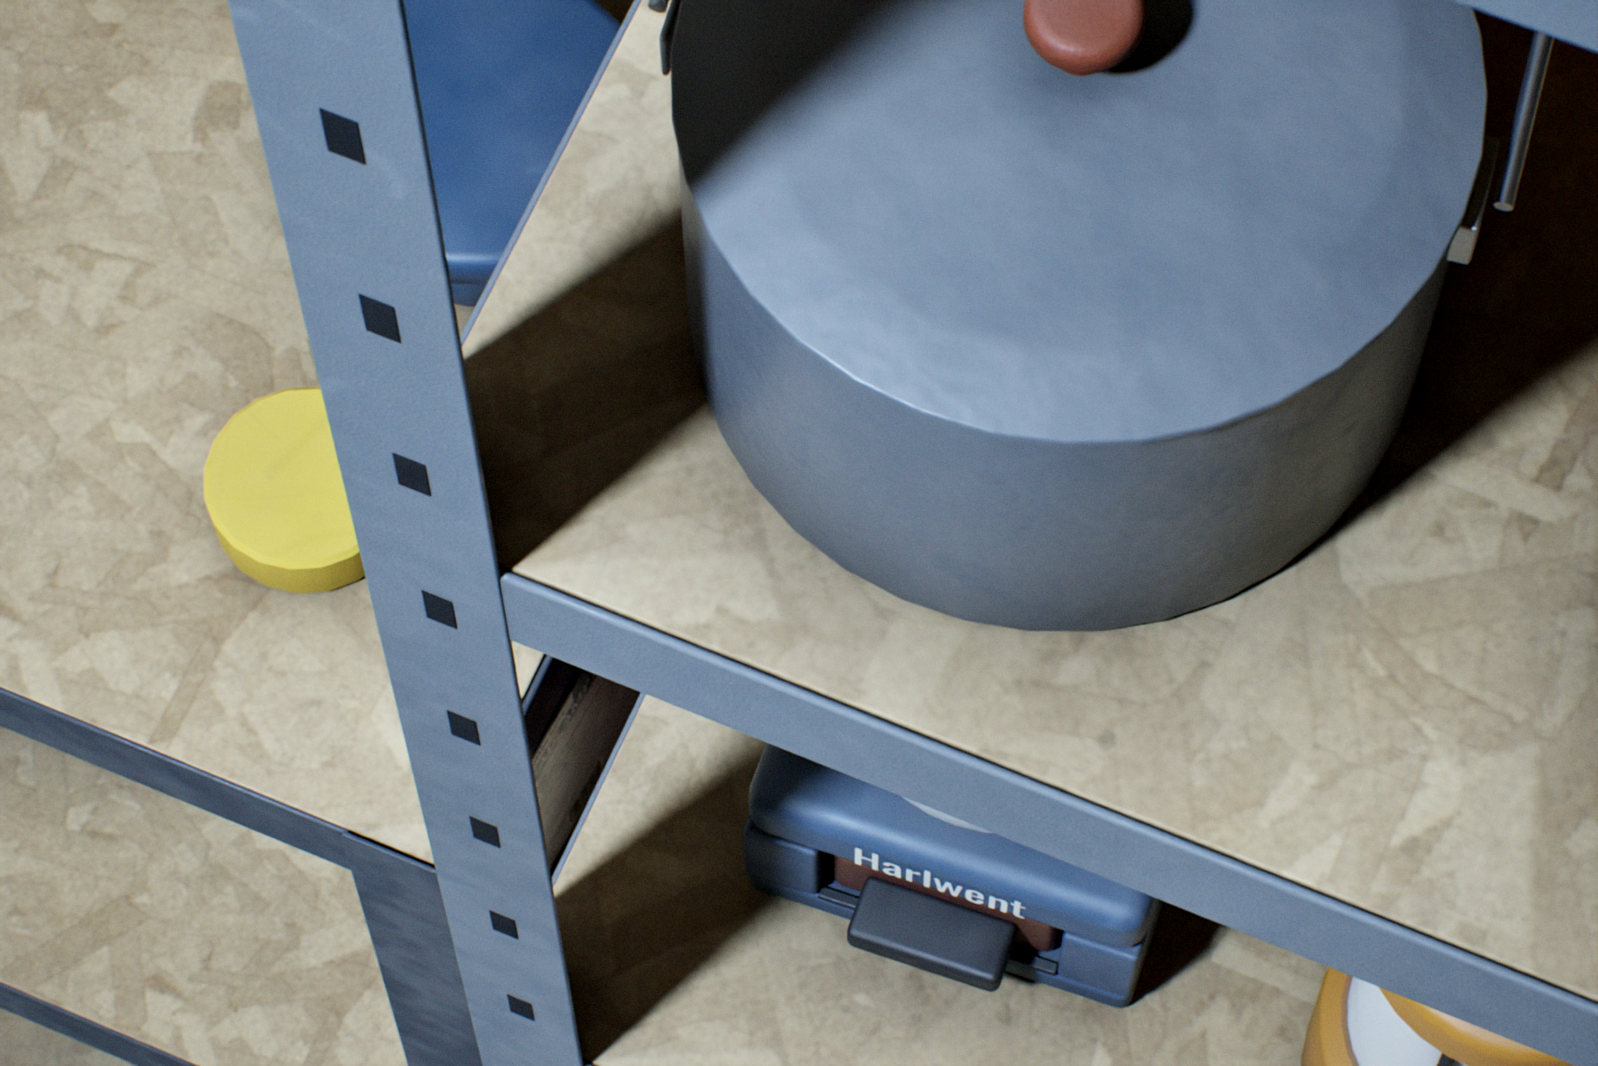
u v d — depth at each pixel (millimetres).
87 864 1838
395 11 776
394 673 1093
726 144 928
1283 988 1362
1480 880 974
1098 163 918
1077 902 1294
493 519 1012
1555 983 965
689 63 938
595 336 1032
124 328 1494
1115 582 971
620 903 1375
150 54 1539
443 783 1155
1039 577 968
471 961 1295
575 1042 1326
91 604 1451
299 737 1431
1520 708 991
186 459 1473
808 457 963
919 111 925
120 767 1457
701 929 1371
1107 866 1007
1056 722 991
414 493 979
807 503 986
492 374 1028
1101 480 921
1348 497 1000
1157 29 931
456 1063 1607
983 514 942
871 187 919
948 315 908
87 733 1438
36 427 1479
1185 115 923
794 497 989
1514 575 1005
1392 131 925
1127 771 985
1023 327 906
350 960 1820
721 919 1373
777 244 918
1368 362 925
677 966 1366
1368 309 912
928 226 915
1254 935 1006
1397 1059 1243
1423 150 926
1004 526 946
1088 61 908
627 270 1039
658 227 1044
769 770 1311
